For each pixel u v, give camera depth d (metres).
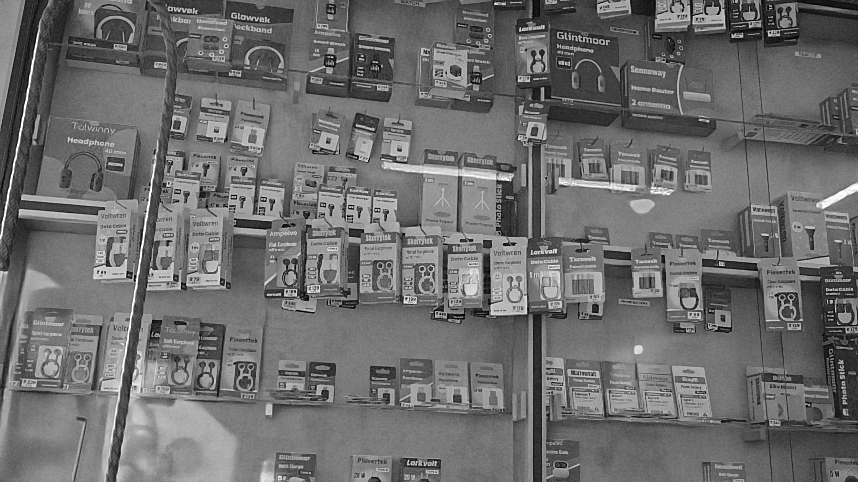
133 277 1.580
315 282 1.638
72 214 1.642
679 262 1.777
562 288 1.702
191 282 1.600
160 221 1.599
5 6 1.826
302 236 1.654
